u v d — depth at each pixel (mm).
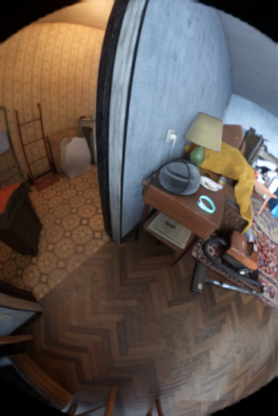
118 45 146
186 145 981
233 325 497
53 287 634
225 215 1000
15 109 616
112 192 632
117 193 601
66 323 481
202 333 503
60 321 477
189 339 480
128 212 796
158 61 236
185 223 576
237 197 830
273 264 872
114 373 271
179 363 339
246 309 575
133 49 152
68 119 1354
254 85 884
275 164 2032
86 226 1052
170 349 434
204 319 584
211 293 732
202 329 527
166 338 499
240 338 383
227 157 770
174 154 898
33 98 716
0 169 872
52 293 601
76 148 1347
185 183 509
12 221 480
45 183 1400
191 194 582
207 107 933
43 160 1426
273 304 504
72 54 544
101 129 426
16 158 926
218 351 354
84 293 666
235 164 732
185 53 246
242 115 2346
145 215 767
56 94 926
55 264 758
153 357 391
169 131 620
